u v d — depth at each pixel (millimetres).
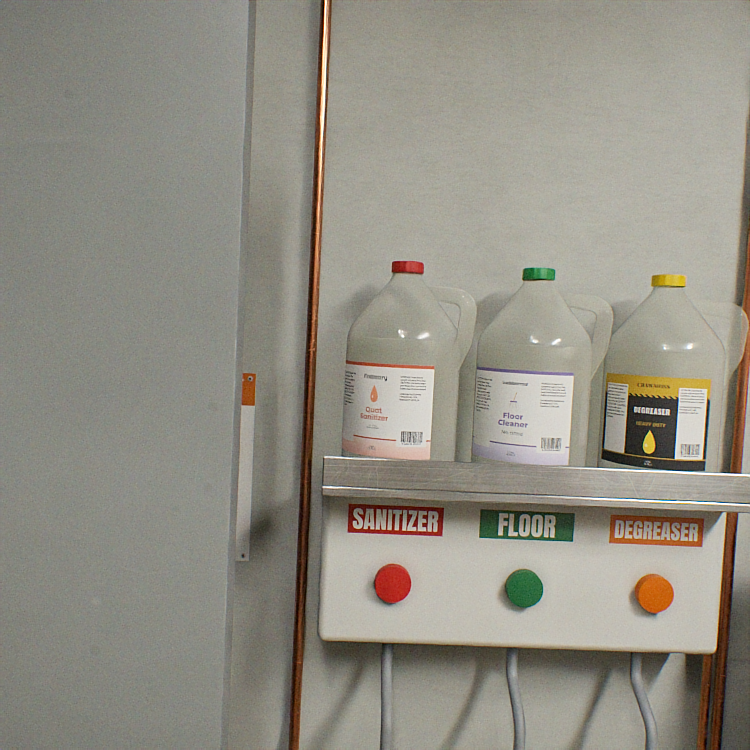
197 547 755
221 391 746
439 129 1086
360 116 1081
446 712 1137
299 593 1096
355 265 1094
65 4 726
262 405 1101
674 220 1104
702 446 965
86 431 749
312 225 1068
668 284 1005
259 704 1127
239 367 764
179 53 727
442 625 1024
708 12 1088
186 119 731
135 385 746
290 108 1078
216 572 756
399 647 1129
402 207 1091
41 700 765
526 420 954
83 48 728
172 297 741
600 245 1103
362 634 1022
